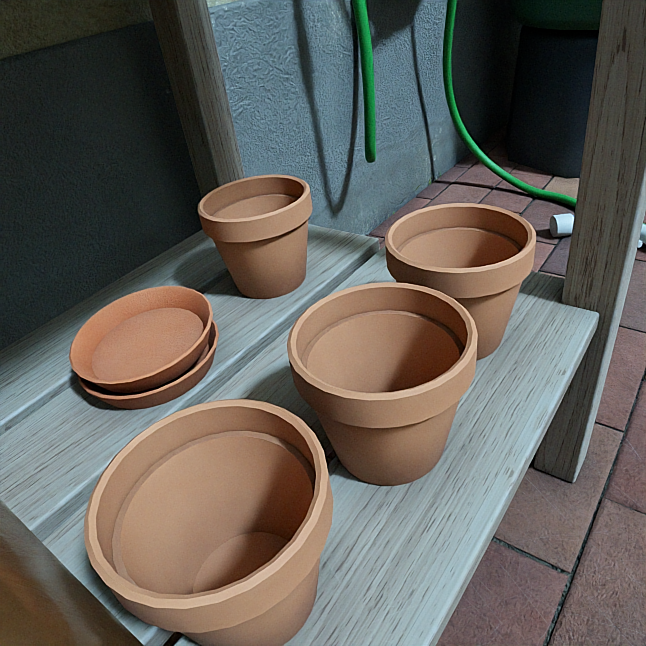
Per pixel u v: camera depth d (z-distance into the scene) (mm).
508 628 435
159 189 641
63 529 317
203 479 272
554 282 460
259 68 716
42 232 539
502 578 471
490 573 477
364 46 714
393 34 948
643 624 419
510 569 477
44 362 465
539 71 1123
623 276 390
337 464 331
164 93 610
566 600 447
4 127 482
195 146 609
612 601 438
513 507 527
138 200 622
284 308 484
